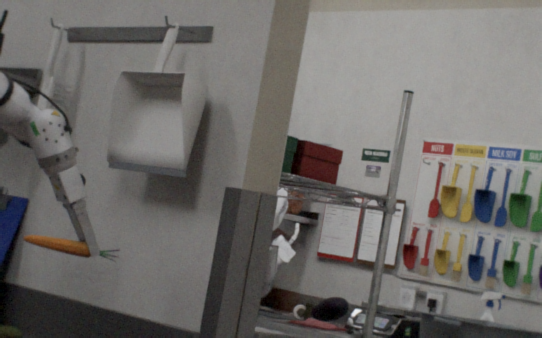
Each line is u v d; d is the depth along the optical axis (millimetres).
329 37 5886
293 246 5816
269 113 2431
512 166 5010
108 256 2647
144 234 2574
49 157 2316
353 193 2809
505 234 4977
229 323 2392
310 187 2910
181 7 2617
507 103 5095
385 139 5528
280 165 2466
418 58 5474
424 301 5220
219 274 2390
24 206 2887
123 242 2619
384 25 5651
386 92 5572
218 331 2372
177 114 2497
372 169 5550
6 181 2978
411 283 5285
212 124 2482
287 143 2788
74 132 2814
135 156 2535
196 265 2443
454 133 5261
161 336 2437
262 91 2412
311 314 5449
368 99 5642
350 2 5832
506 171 4998
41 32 2982
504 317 4926
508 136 5063
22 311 2787
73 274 2724
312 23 5984
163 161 2467
